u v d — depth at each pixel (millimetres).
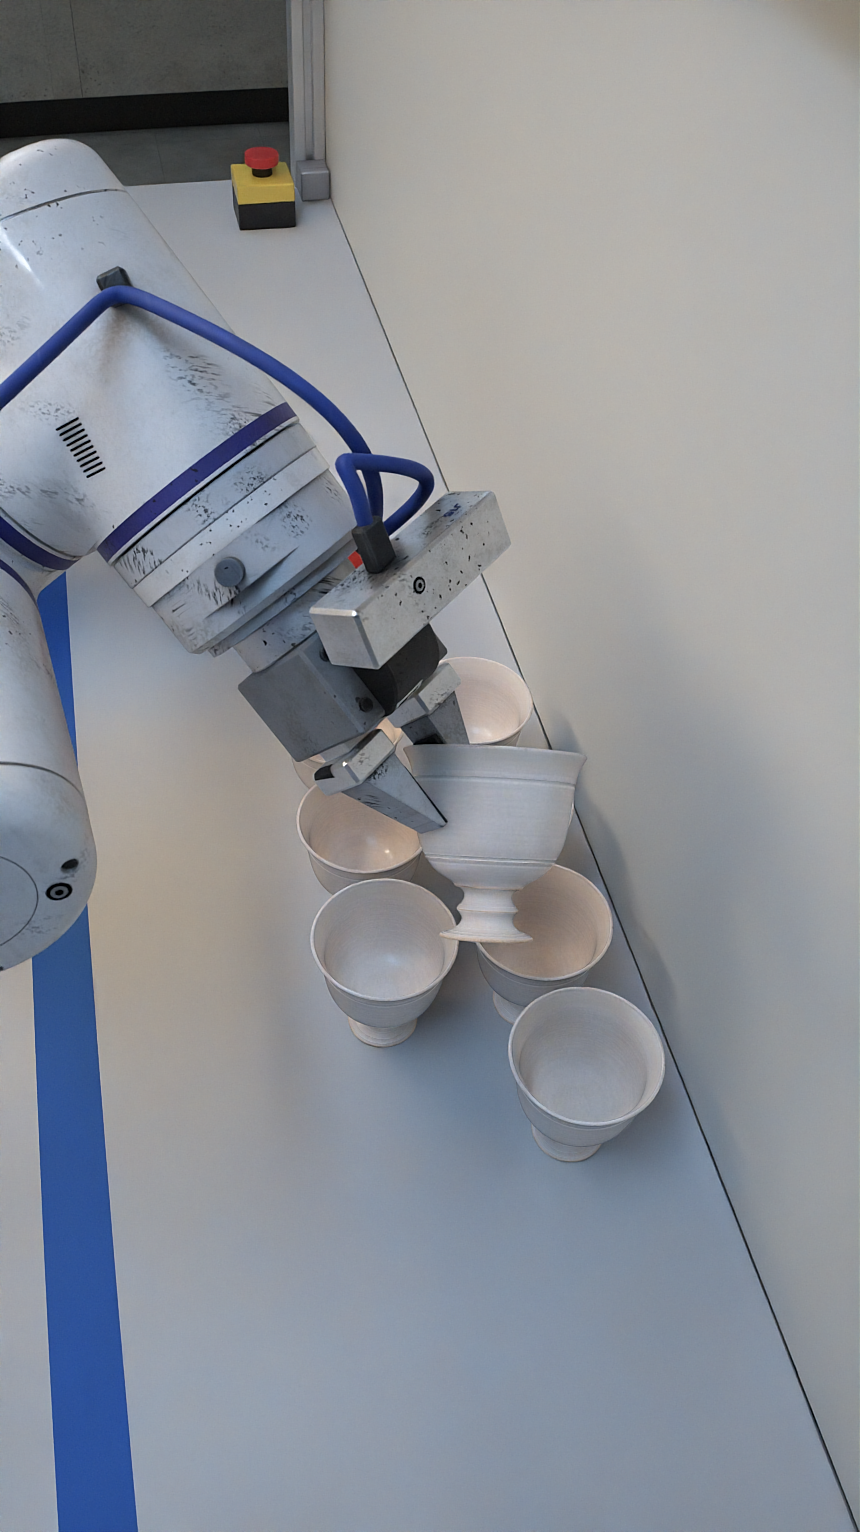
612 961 834
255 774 932
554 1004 717
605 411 753
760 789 616
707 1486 621
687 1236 709
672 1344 668
